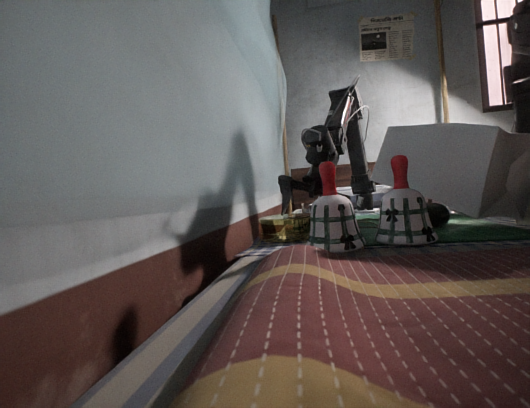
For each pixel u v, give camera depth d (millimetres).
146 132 345
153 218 345
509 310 184
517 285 225
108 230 270
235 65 787
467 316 181
